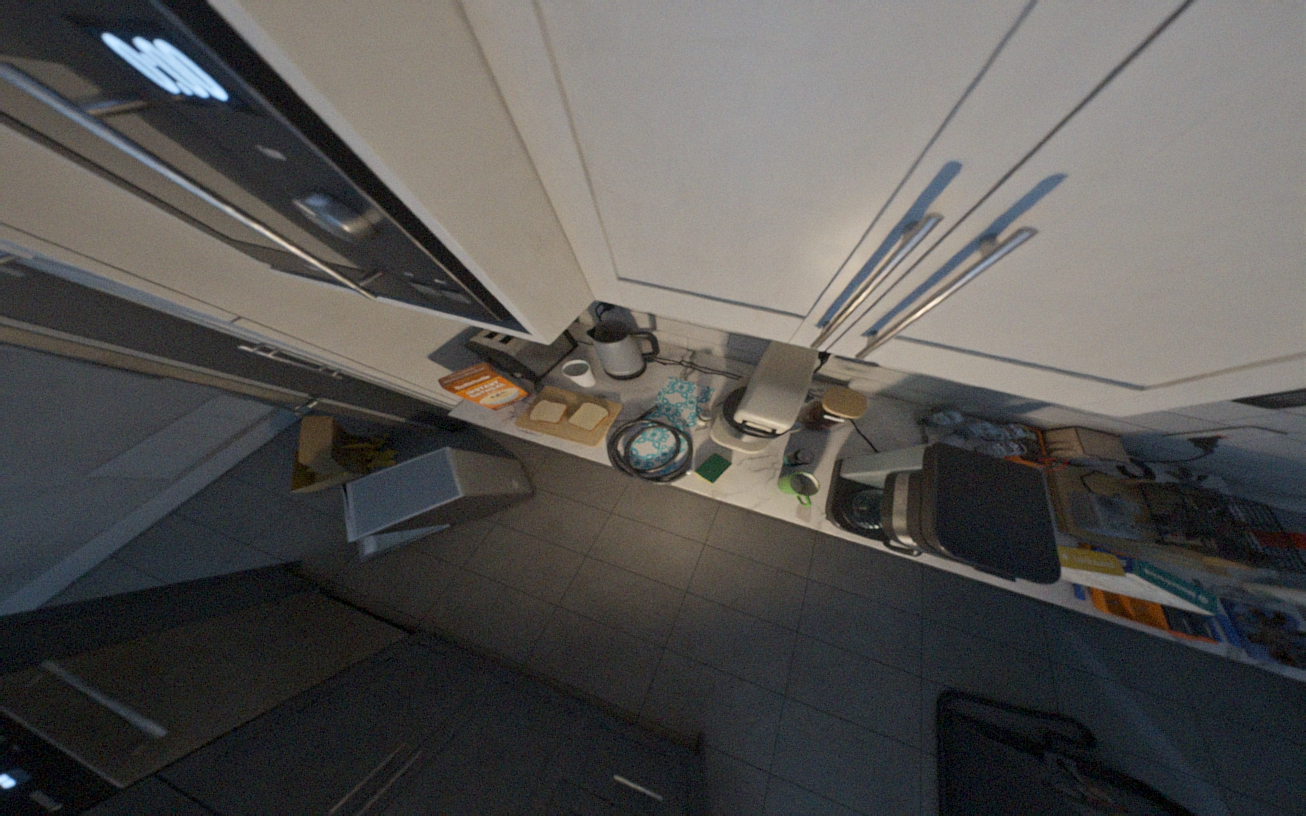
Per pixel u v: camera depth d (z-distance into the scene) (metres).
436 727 0.814
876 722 1.105
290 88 0.156
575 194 0.261
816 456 0.776
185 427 1.391
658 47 0.162
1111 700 1.152
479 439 1.706
